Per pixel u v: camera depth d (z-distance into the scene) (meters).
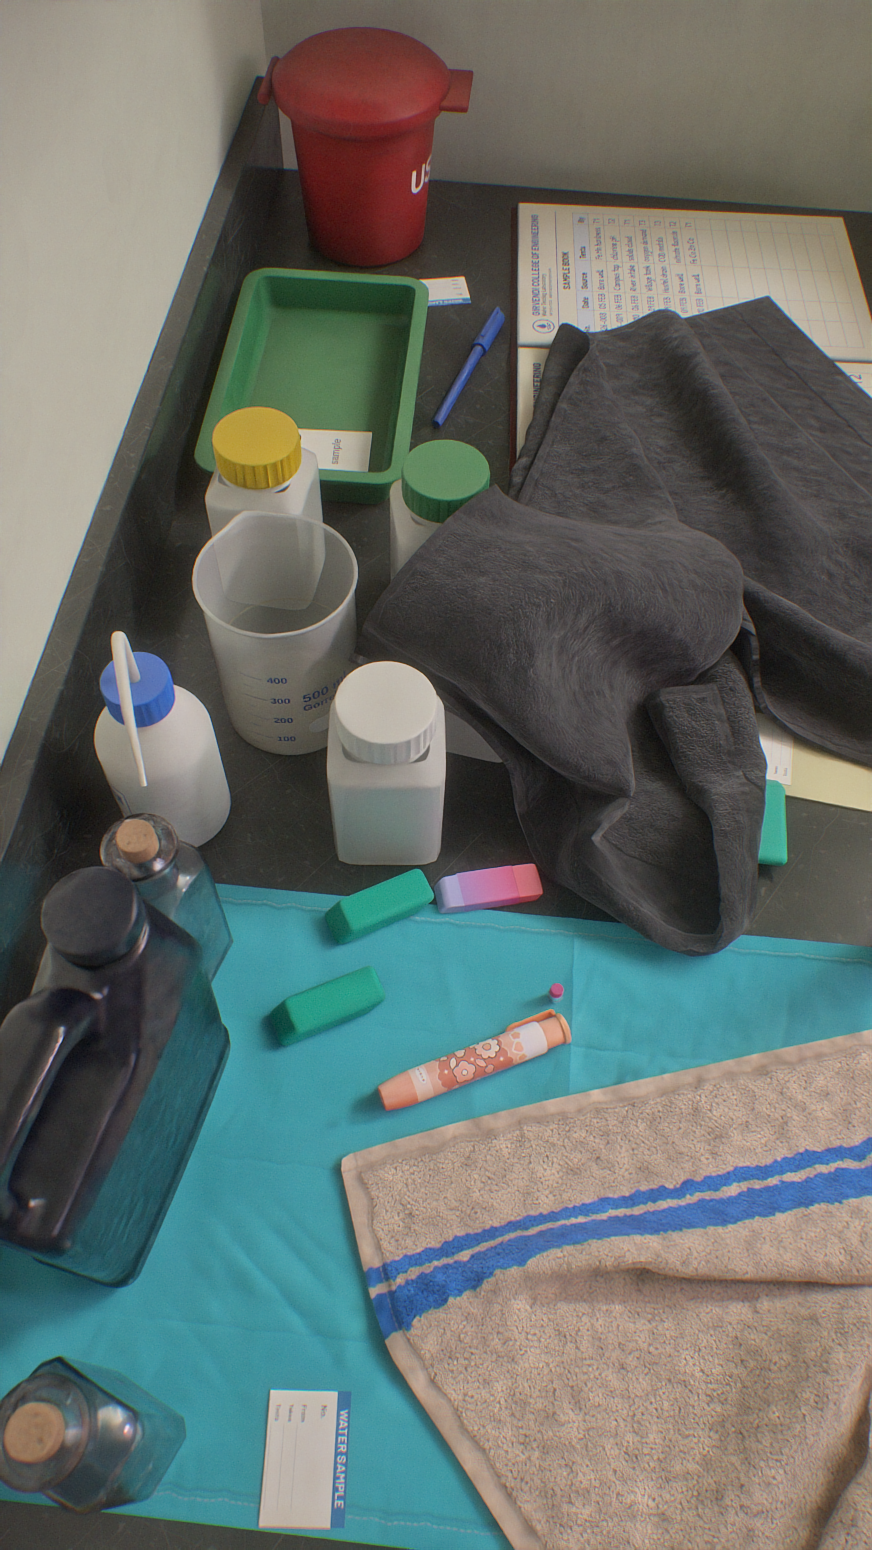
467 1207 0.519
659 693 0.650
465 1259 0.500
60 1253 0.385
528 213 0.963
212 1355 0.487
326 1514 0.455
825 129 0.988
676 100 0.979
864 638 0.714
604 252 0.933
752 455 0.756
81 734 0.623
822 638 0.654
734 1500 0.449
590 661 0.621
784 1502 0.453
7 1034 0.371
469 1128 0.539
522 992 0.582
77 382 0.617
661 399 0.821
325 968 0.587
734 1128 0.542
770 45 0.935
